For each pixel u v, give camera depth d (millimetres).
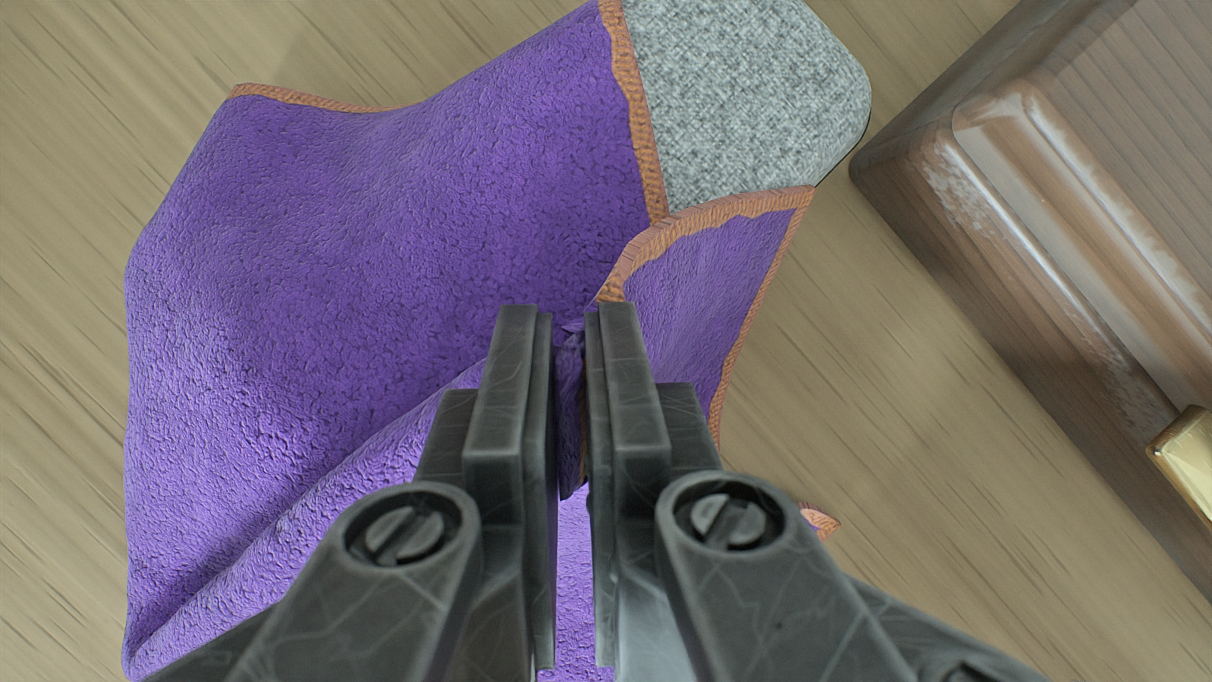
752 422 191
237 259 141
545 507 63
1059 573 201
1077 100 114
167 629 131
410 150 146
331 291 136
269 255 141
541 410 68
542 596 67
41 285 175
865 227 190
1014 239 145
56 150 173
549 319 90
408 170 143
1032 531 199
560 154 136
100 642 181
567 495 90
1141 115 115
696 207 120
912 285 192
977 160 136
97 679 182
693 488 59
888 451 194
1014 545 199
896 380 193
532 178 136
